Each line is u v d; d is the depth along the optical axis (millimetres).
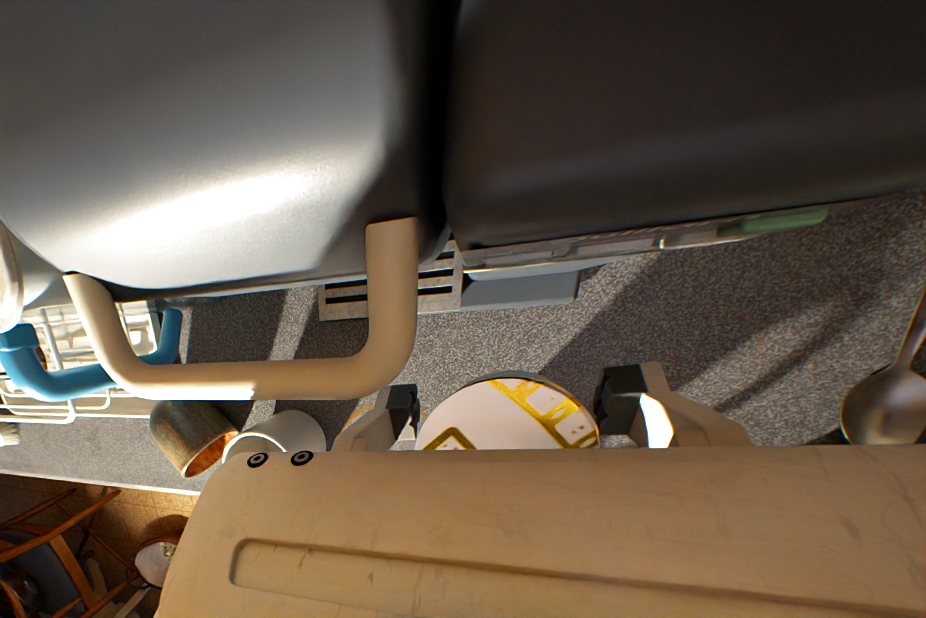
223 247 105
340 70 67
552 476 98
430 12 66
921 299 246
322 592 102
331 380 113
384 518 108
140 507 2025
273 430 373
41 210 105
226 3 68
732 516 79
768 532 75
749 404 298
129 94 80
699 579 74
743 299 276
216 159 83
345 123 72
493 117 65
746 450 87
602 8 56
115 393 494
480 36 62
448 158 73
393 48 64
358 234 94
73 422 597
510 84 62
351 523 110
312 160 78
